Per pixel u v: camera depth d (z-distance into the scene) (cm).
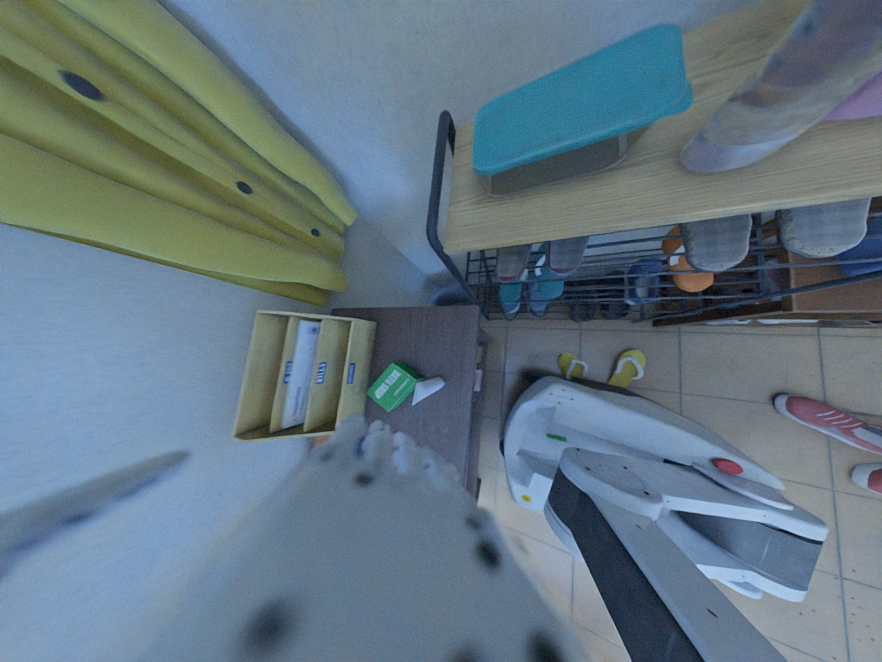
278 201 32.2
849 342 61.6
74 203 15.9
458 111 29.7
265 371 32.0
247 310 33.8
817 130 15.7
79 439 21.1
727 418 69.4
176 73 20.6
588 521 33.4
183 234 21.0
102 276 21.7
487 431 100.7
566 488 39.8
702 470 45.0
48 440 19.6
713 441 49.8
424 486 7.6
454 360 32.3
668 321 72.8
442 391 32.4
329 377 34.7
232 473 33.4
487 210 26.2
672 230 46.6
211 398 30.4
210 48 24.7
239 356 33.2
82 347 20.9
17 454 18.4
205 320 29.2
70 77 16.1
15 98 14.4
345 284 41.7
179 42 20.0
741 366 69.8
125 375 23.4
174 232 20.5
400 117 31.0
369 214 55.8
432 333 34.6
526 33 21.9
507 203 25.2
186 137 22.5
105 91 18.1
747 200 16.7
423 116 30.7
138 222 18.7
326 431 31.8
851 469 58.6
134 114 19.6
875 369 59.2
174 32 19.8
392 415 35.6
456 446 30.3
